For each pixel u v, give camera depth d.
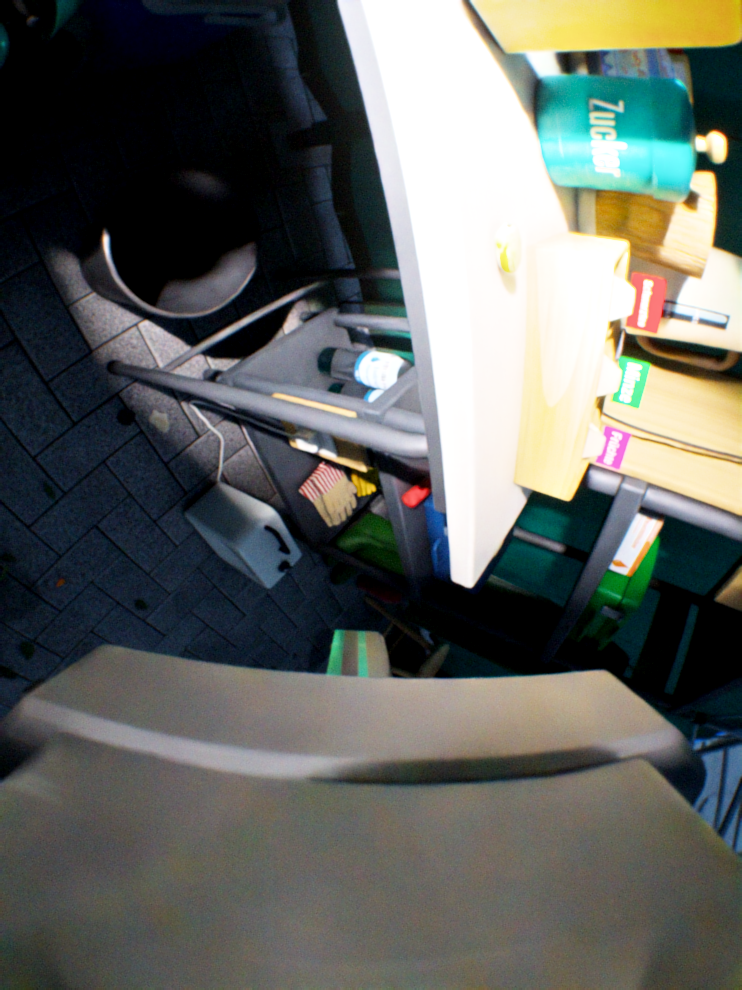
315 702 0.053
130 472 0.819
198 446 0.946
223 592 1.191
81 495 0.736
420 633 3.025
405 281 0.209
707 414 0.464
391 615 1.903
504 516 0.350
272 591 1.381
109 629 0.884
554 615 1.042
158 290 0.663
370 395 0.987
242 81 0.556
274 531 0.879
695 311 0.337
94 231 0.459
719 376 0.521
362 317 0.925
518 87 0.126
